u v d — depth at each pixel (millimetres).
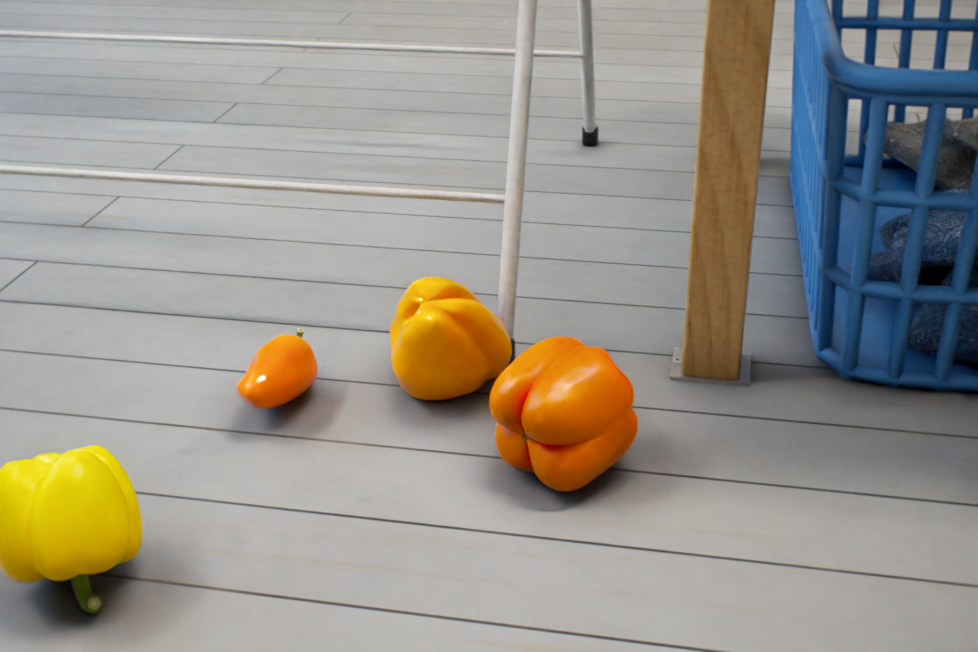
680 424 894
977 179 834
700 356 940
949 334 899
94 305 1085
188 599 731
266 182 1001
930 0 2054
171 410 924
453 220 1244
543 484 830
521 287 1102
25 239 1220
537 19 1986
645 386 943
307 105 1597
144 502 820
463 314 879
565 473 792
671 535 778
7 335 1037
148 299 1094
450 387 907
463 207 1274
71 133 1512
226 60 1798
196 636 703
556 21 1972
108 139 1489
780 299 1072
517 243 960
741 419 899
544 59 1773
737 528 783
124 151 1449
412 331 875
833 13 1289
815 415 902
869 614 709
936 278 1014
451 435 886
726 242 892
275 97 1630
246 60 1796
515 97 952
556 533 782
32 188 1345
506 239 959
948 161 1254
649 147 1429
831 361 954
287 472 848
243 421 908
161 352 1006
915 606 714
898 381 926
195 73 1740
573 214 1252
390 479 839
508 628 704
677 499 812
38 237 1224
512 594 730
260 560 763
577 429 786
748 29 818
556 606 720
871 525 783
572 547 769
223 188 1335
